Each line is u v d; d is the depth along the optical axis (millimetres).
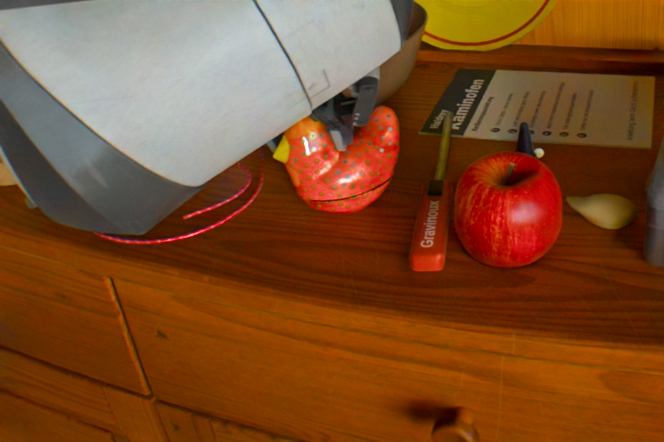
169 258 545
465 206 500
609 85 767
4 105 238
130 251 555
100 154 249
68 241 569
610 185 598
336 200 576
